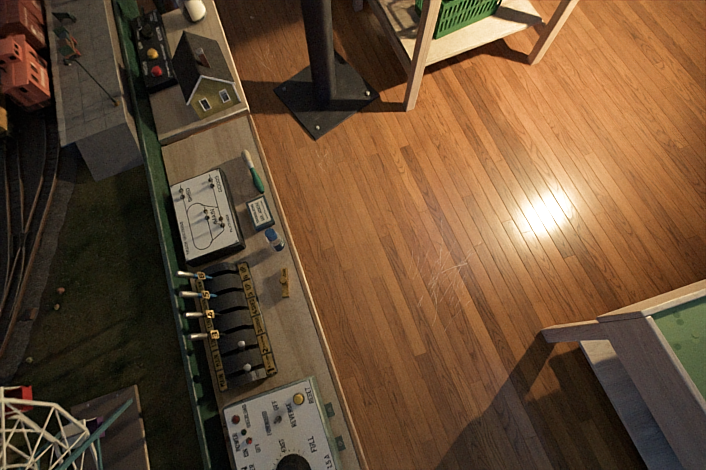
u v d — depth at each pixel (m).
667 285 1.268
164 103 0.776
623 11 1.612
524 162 1.471
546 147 1.476
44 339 0.599
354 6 1.803
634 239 1.327
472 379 1.266
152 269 0.609
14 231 0.662
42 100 0.702
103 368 0.571
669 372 0.802
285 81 1.740
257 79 1.784
